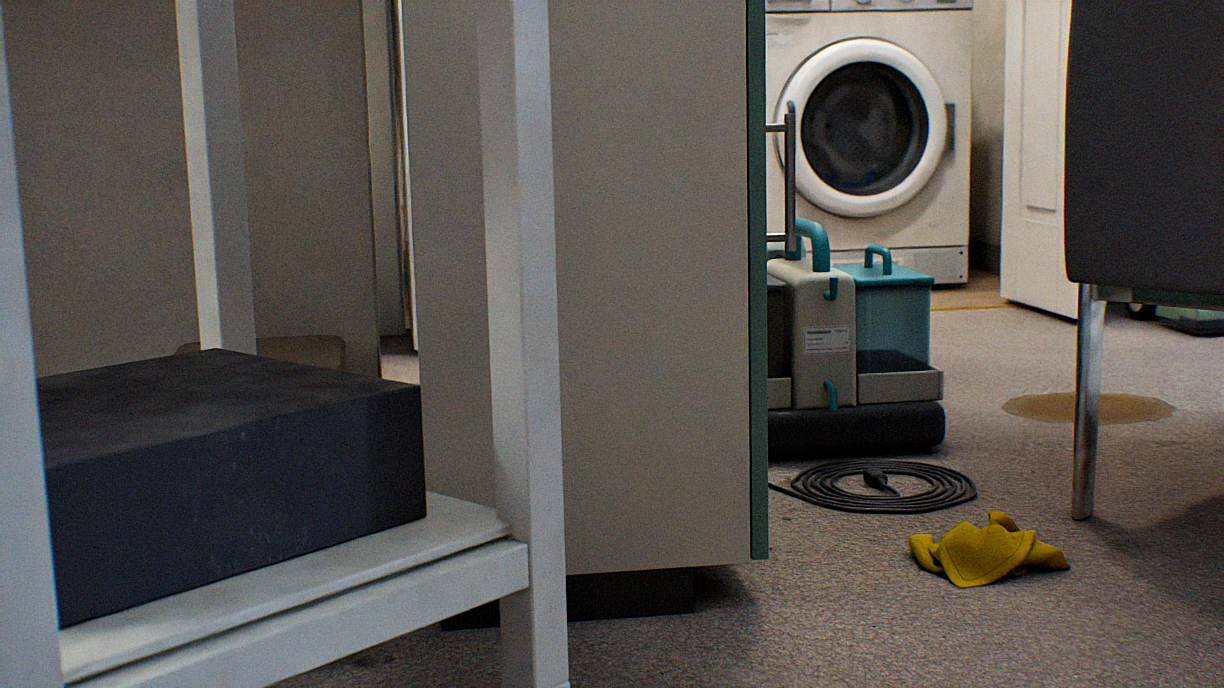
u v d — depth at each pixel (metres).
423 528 1.016
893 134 4.043
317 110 1.611
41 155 1.580
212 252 1.248
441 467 1.380
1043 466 1.964
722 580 1.535
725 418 1.410
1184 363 2.662
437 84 1.320
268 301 1.638
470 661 1.330
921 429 2.030
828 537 1.674
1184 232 1.547
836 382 2.018
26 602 0.735
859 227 3.655
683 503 1.418
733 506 1.426
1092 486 1.723
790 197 1.411
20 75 1.563
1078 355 1.682
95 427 0.913
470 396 1.372
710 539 1.428
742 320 1.396
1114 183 1.600
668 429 1.404
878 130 4.039
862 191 3.614
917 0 3.572
